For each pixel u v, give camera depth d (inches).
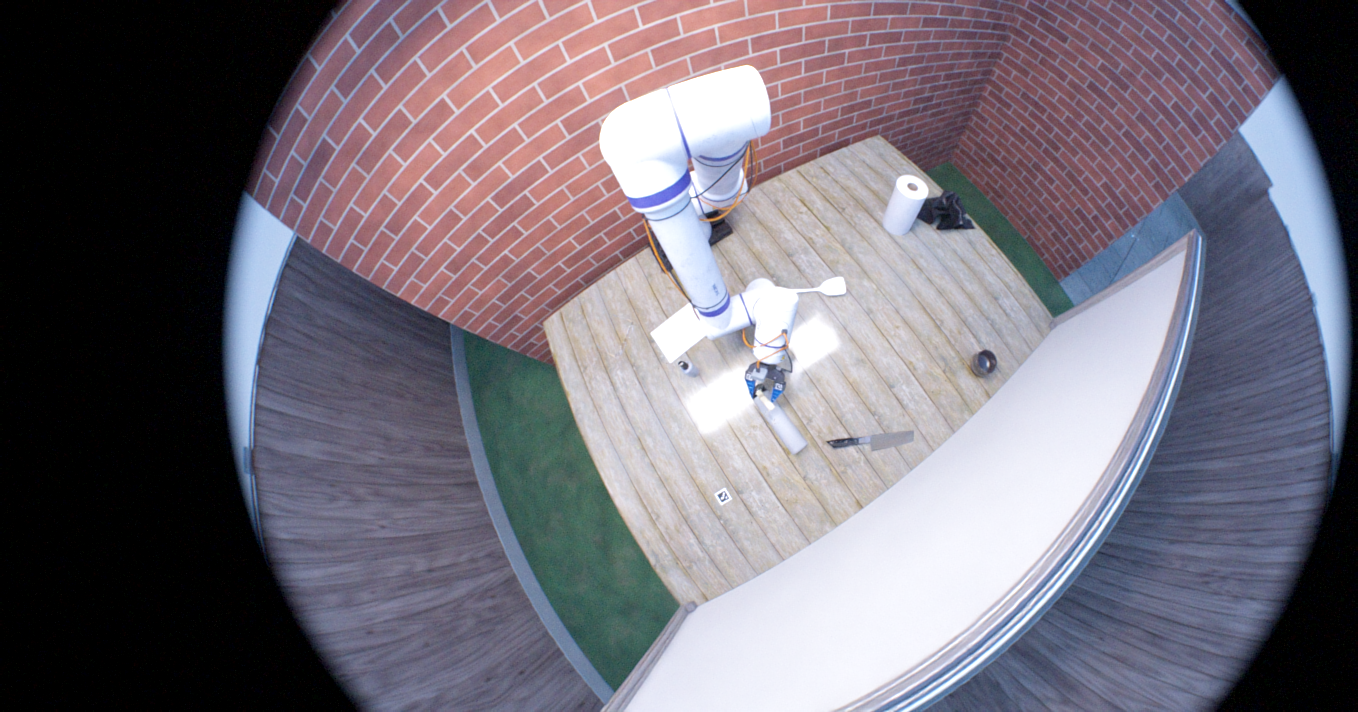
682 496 37.81
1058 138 52.73
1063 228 66.87
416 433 42.78
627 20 20.56
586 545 58.84
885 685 8.33
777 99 41.97
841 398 41.42
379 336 38.68
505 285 38.98
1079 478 13.18
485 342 74.71
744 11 26.10
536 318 49.42
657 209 20.11
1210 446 33.08
